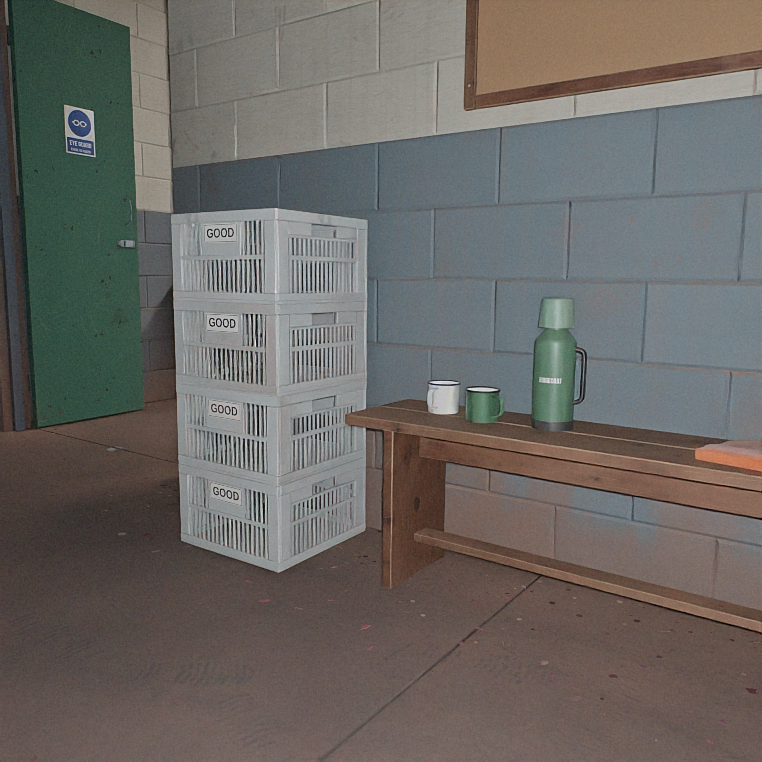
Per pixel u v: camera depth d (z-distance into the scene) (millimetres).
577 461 1477
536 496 1912
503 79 1821
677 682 1415
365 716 1293
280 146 2302
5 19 3416
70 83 3639
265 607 1716
